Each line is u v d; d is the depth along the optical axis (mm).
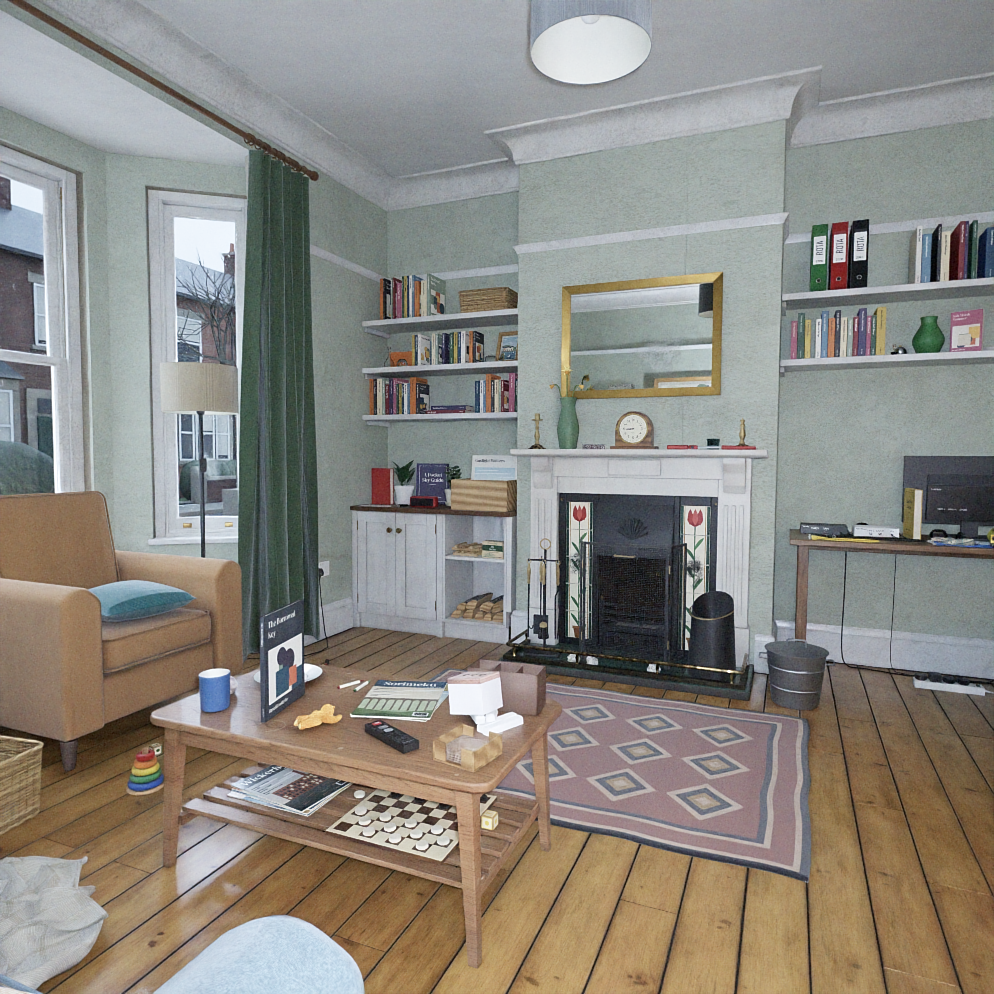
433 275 4315
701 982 1447
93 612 2376
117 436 3583
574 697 3118
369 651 3855
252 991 596
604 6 1674
